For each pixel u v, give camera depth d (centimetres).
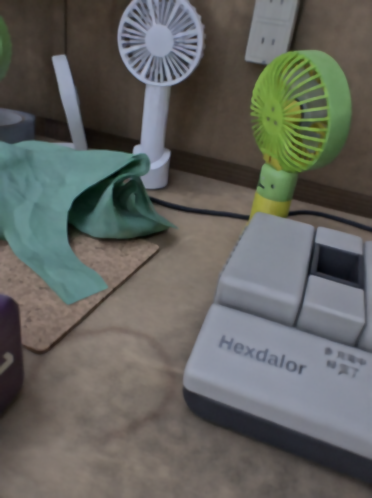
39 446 24.6
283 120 38.4
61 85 54.2
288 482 24.7
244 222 53.5
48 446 24.7
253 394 24.8
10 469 23.3
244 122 60.3
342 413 24.0
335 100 35.5
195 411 27.0
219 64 58.1
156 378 30.0
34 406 26.8
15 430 25.3
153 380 29.9
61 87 54.0
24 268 38.5
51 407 26.9
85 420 26.4
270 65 39.6
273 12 50.8
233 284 28.8
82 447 24.9
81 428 25.9
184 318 36.0
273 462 25.6
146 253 43.4
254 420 25.5
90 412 27.0
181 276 41.4
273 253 32.4
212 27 56.4
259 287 28.4
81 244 43.2
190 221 51.8
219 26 56.1
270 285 28.6
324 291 28.8
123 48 51.4
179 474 24.2
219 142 62.7
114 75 63.7
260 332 27.3
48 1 62.3
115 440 25.5
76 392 28.1
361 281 30.6
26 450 24.3
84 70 65.0
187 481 24.0
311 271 30.9
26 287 36.2
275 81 38.1
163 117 55.0
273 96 39.0
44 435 25.2
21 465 23.5
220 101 60.2
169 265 42.8
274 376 25.4
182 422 27.2
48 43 65.1
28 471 23.3
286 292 28.2
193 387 26.0
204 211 53.7
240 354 26.3
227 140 62.2
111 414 27.1
